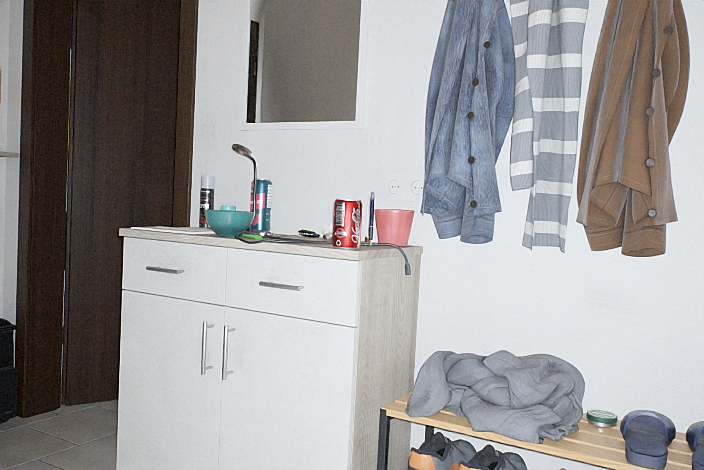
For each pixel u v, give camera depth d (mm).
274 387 1680
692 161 1501
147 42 3029
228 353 1756
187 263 1826
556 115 1621
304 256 1625
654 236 1445
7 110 2826
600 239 1545
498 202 1631
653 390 1552
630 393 1578
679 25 1476
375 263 1617
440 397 1537
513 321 1720
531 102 1556
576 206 1633
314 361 1616
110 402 3052
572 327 1644
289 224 2080
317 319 1609
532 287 1693
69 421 2778
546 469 1684
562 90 1595
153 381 1903
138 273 1926
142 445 1932
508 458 1656
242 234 1788
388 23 1888
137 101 3023
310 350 1621
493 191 1624
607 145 1422
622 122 1440
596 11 1601
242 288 1727
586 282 1625
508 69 1679
